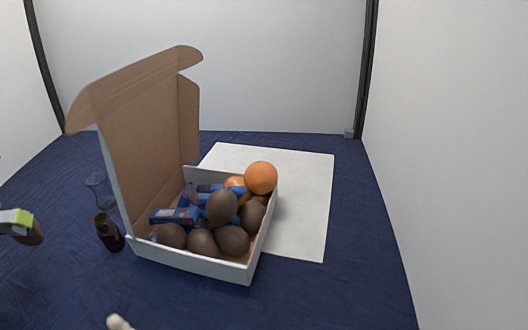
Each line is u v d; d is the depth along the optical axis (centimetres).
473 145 27.3
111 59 82.8
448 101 33.3
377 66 68.2
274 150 82.6
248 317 39.4
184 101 55.2
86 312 37.6
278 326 37.9
